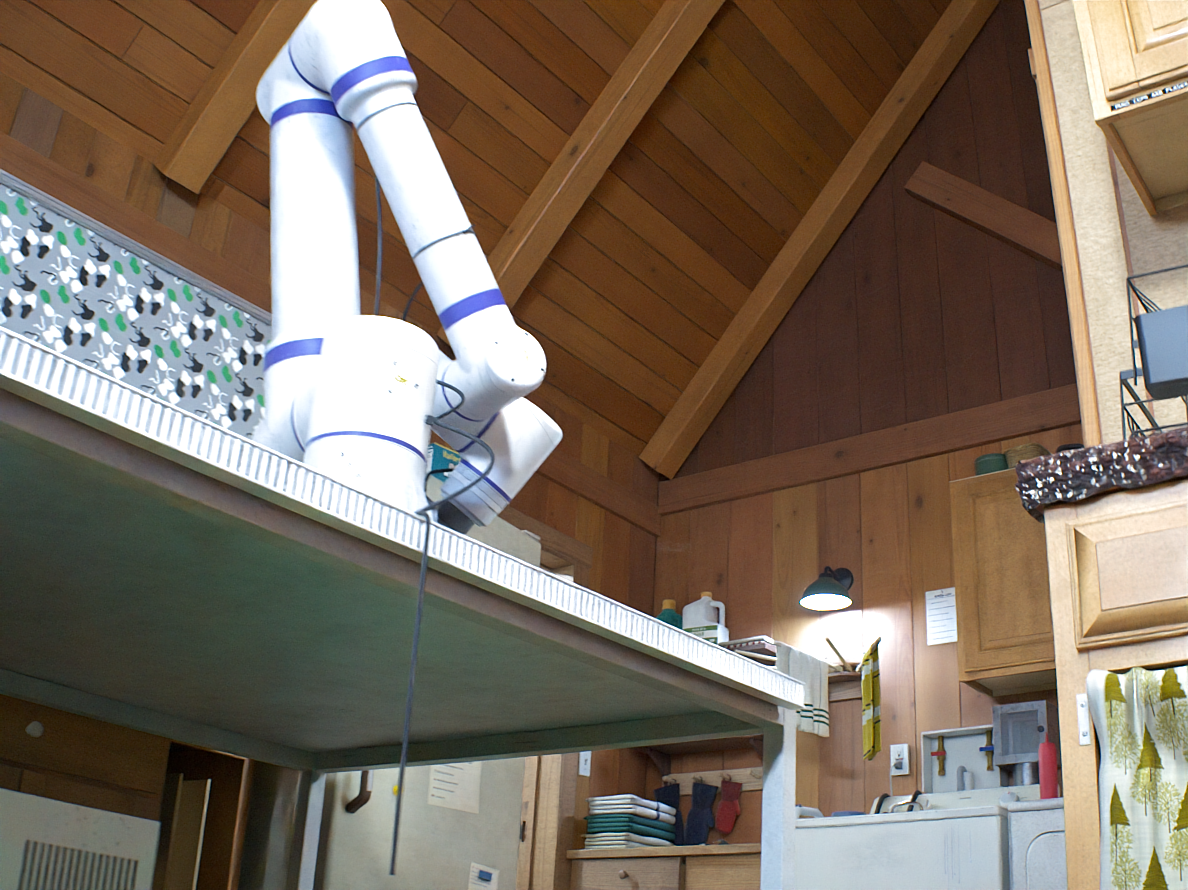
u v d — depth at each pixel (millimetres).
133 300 2789
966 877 3586
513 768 3570
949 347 5219
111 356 2714
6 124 3518
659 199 5216
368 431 1567
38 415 1167
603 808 4835
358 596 1708
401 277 4683
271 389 1769
